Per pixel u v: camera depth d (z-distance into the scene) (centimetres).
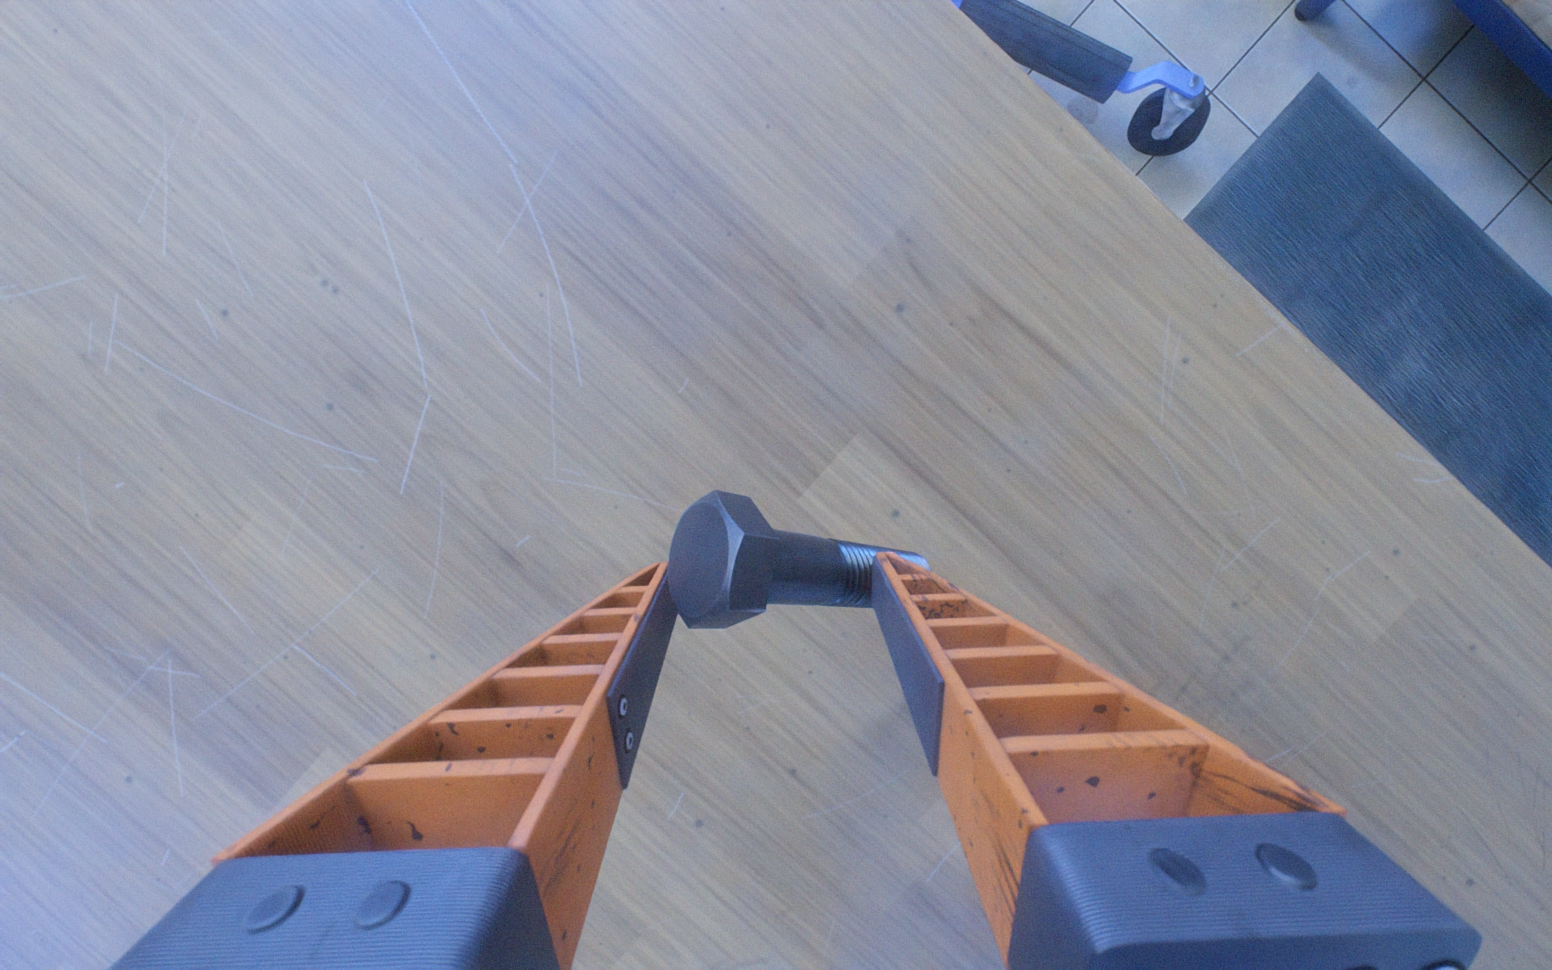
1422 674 23.3
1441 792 23.6
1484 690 23.3
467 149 22.6
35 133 22.7
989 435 23.0
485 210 22.7
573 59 22.3
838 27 22.2
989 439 23.0
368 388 23.1
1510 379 102.3
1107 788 7.1
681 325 22.8
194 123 22.6
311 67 22.5
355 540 23.5
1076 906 5.0
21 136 22.7
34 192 22.8
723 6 22.2
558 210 22.7
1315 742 23.5
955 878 24.0
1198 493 23.0
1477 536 23.0
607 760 8.5
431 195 22.7
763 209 22.6
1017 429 22.9
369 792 7.0
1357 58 100.0
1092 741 7.0
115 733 24.0
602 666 9.3
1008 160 22.4
